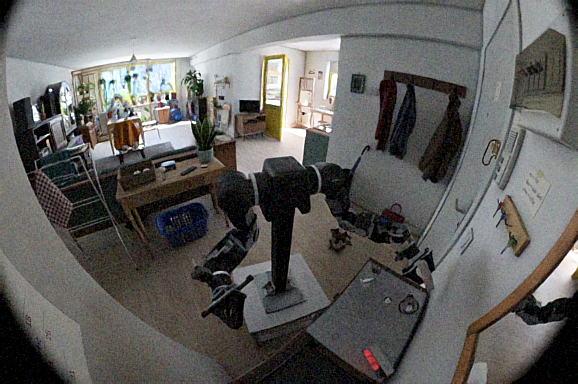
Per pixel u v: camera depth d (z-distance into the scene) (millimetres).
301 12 1988
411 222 1823
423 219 1704
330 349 359
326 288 1264
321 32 1962
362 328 417
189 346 686
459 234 547
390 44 1530
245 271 933
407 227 558
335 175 574
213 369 454
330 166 573
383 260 1506
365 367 286
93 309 119
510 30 275
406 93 1459
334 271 1423
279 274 732
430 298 468
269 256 1552
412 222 1813
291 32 2290
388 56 1594
